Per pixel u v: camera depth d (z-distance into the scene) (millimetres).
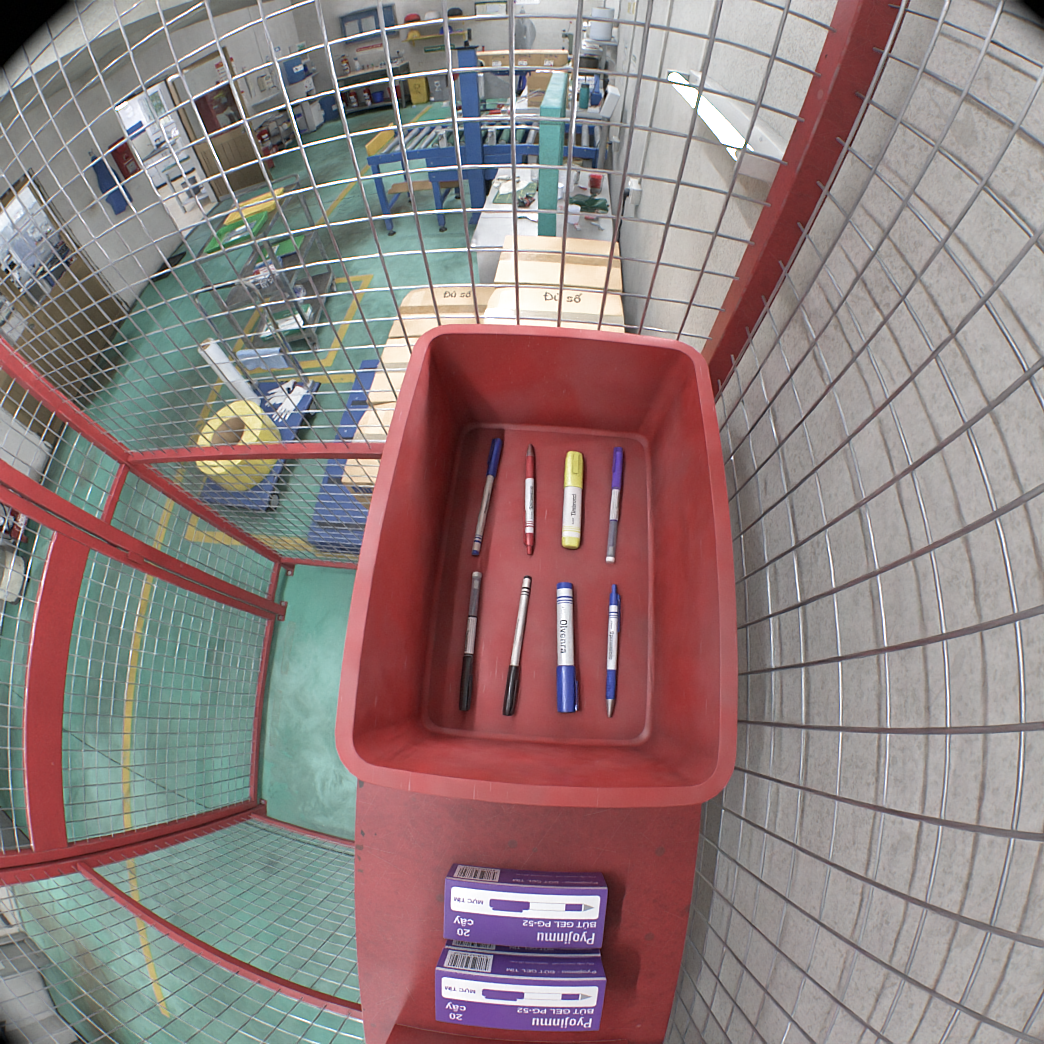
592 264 1208
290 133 3623
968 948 92
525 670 439
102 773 1329
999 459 161
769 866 355
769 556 480
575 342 405
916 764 207
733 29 319
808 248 348
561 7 2637
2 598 1391
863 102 135
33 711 452
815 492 385
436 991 254
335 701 1576
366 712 303
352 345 2172
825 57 128
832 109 163
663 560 449
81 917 920
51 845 379
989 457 170
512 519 492
